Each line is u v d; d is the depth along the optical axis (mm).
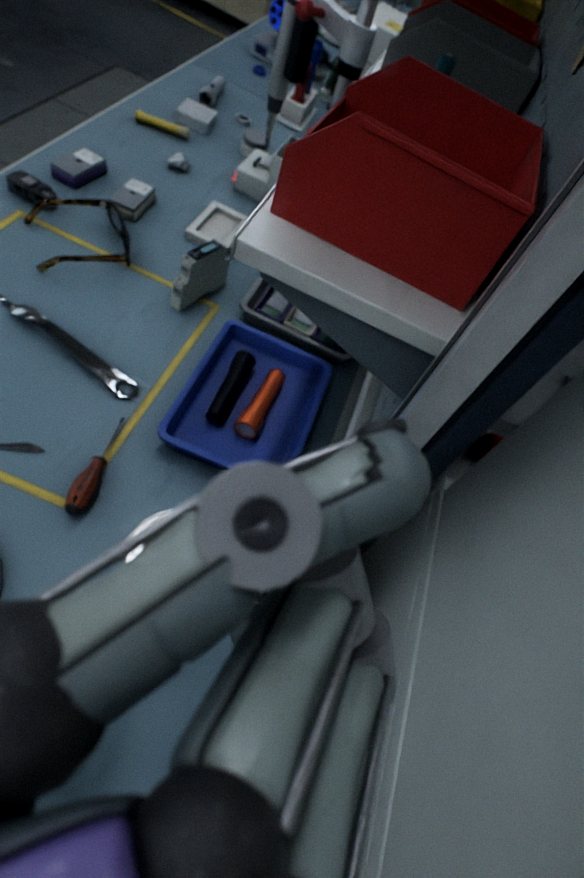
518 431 452
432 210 316
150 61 2772
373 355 382
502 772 283
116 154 916
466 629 389
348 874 63
